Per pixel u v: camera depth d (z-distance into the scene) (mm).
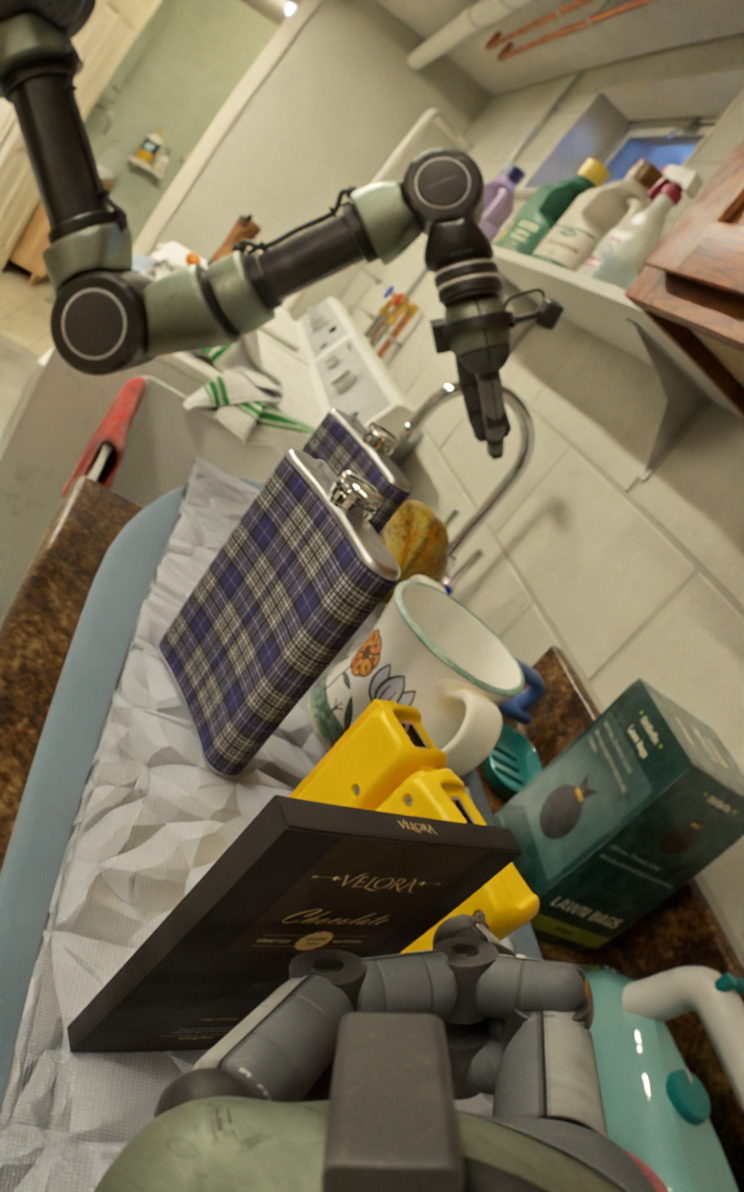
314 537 313
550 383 1281
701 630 762
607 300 828
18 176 2992
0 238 3310
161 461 1301
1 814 360
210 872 155
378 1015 87
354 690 404
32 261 3820
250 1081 106
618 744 562
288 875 152
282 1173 74
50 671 472
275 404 1401
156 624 399
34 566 550
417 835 164
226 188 2867
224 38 3801
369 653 406
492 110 2674
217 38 3793
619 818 518
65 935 220
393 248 597
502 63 2362
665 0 1305
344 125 2791
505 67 2383
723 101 1339
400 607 390
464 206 562
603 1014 470
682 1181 330
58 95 550
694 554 819
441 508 1420
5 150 2678
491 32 2138
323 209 2988
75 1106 174
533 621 1025
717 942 556
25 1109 164
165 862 274
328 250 600
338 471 454
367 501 307
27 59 518
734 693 689
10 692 431
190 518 529
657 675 789
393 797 254
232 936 164
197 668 355
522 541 1138
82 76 2849
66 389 1253
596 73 1855
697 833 523
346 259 609
